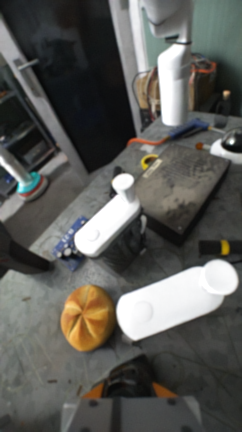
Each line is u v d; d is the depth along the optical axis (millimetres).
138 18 827
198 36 740
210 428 171
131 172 466
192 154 351
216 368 201
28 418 221
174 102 478
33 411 224
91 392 135
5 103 1867
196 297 147
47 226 1598
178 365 215
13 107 1950
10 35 757
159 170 350
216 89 876
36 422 216
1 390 251
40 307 320
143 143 509
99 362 243
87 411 91
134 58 1016
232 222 309
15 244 282
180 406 94
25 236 1609
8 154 1548
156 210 295
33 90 965
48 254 389
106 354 247
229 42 687
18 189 1852
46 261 359
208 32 705
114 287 306
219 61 767
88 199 453
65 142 1309
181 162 345
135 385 156
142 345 242
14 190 2150
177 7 224
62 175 2004
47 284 345
